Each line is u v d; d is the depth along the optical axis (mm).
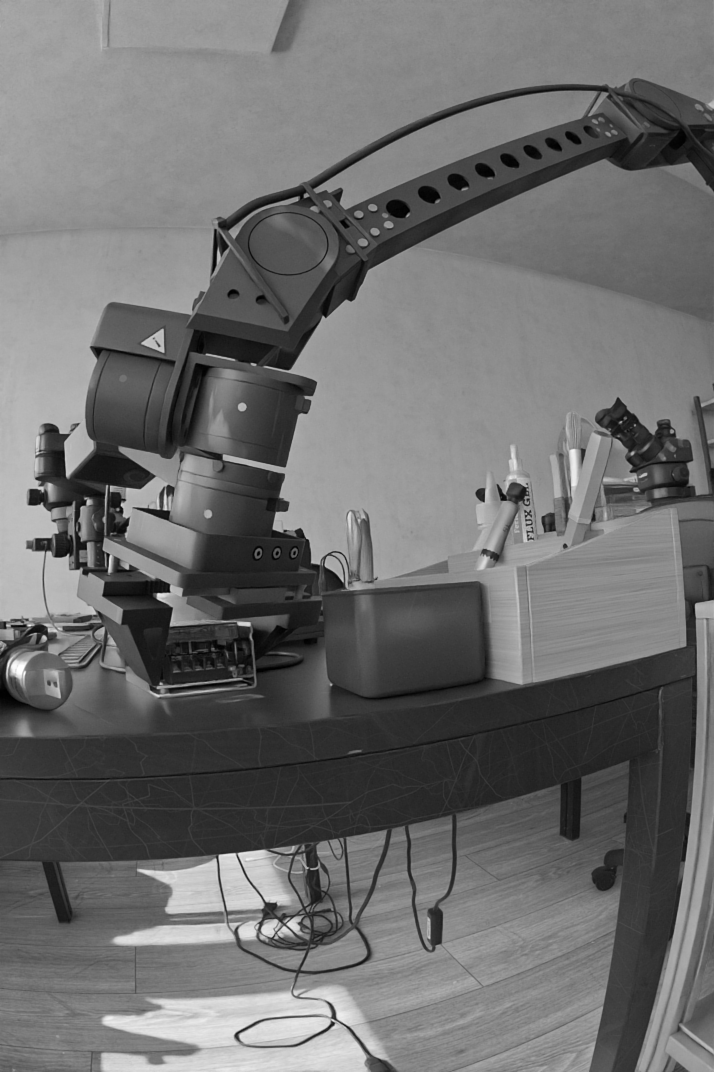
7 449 2208
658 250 2902
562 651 278
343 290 325
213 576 272
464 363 2991
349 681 285
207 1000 807
